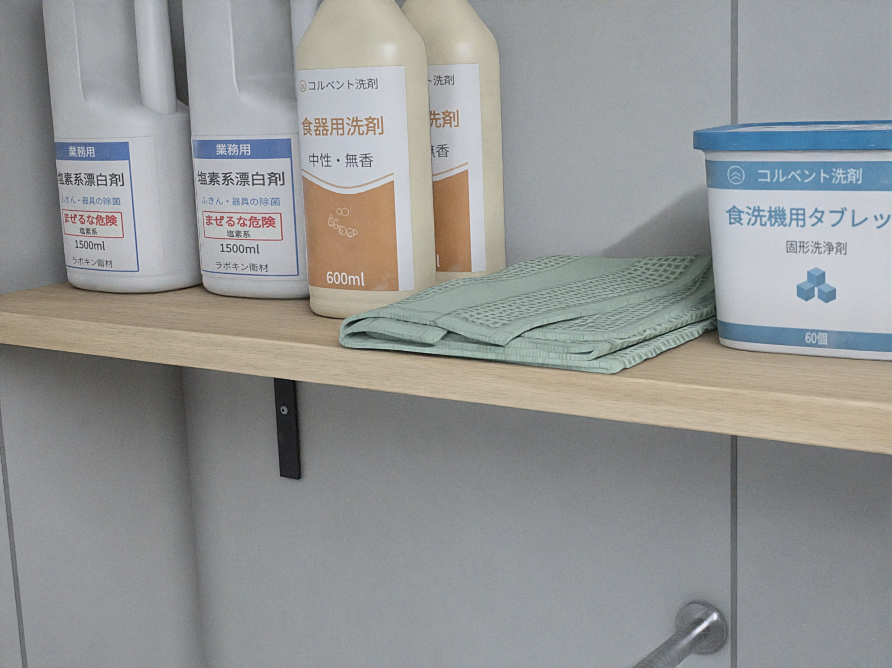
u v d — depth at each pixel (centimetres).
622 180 88.4
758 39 81.5
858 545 83.6
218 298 91.1
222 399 113.2
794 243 65.1
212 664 119.8
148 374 112.2
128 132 91.5
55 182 102.8
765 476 86.3
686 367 64.8
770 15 80.9
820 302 65.1
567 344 66.0
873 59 77.9
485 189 84.8
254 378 110.6
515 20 90.8
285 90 89.8
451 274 85.7
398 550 105.0
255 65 90.0
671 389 62.0
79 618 108.0
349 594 108.8
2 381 100.2
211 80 88.2
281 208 87.6
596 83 88.2
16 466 101.8
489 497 99.1
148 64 92.1
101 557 109.4
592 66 88.2
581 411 64.9
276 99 87.4
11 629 102.5
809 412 58.4
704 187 85.2
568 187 90.8
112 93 94.0
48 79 101.6
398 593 105.8
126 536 111.5
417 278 79.3
